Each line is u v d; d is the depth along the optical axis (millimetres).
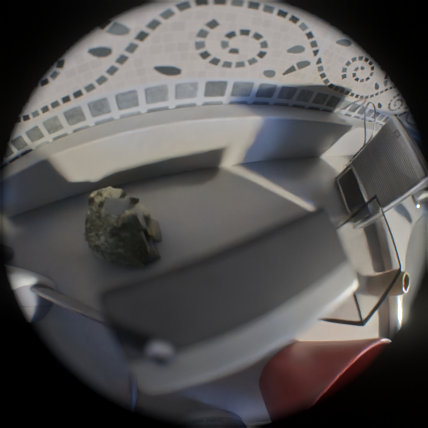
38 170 106
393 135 114
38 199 139
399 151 112
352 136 189
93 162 131
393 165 123
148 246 142
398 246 188
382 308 171
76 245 150
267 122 146
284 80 122
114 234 121
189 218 177
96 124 117
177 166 177
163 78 102
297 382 78
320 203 205
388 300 173
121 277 149
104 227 121
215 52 91
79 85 79
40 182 120
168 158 162
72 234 152
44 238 144
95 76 79
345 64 100
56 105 82
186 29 71
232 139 159
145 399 107
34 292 85
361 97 141
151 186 181
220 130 144
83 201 165
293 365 101
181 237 170
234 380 129
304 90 135
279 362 121
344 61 97
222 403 117
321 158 230
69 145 108
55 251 143
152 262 159
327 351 91
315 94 140
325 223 53
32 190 123
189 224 175
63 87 73
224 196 189
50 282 116
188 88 116
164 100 121
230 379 130
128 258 132
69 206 160
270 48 92
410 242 330
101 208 122
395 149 116
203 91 122
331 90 134
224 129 144
